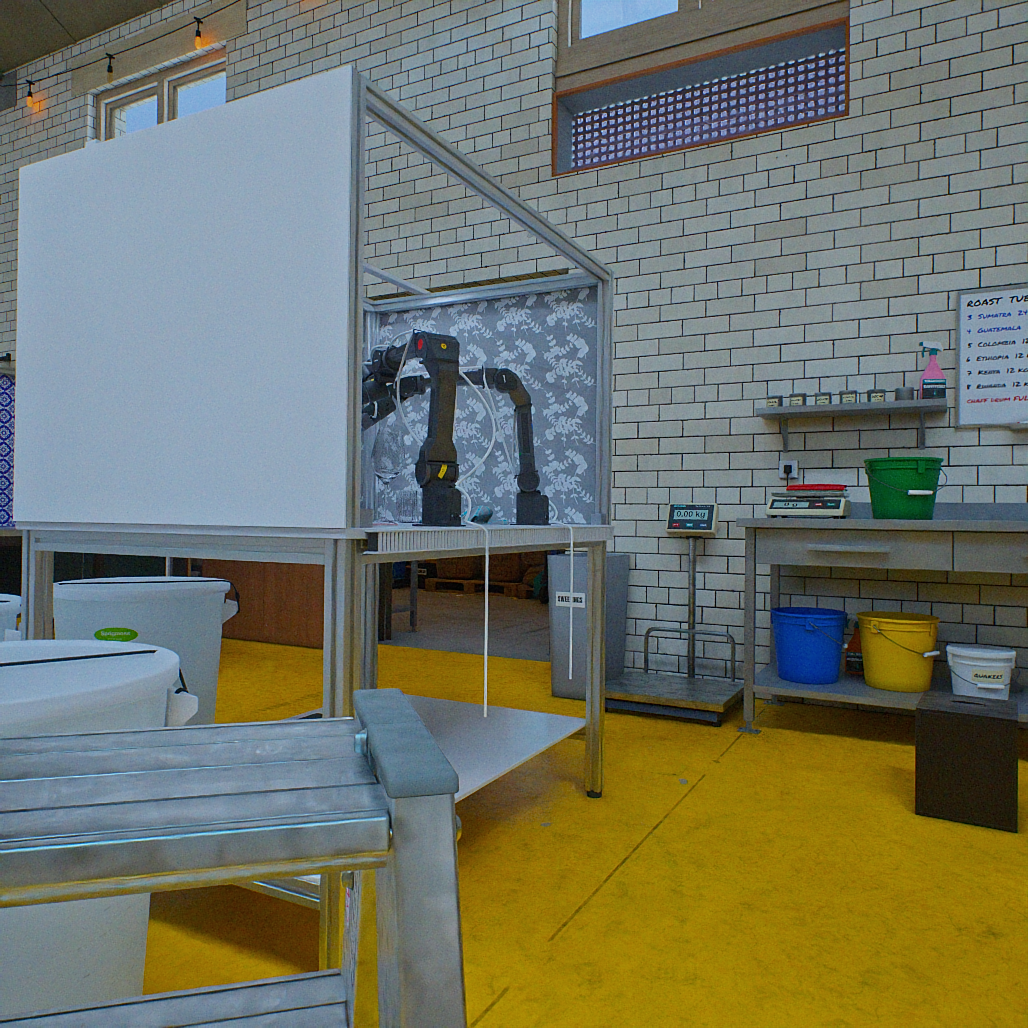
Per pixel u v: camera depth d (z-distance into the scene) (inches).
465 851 84.56
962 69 143.05
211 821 14.58
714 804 99.34
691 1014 57.27
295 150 58.65
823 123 153.91
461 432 113.37
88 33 258.57
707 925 69.81
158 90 247.87
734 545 160.69
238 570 224.04
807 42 160.11
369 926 20.90
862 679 138.58
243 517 60.52
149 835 13.92
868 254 149.85
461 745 90.95
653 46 171.59
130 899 46.05
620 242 173.00
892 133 148.23
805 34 157.22
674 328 167.12
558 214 180.04
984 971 63.22
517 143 185.22
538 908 72.46
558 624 156.61
